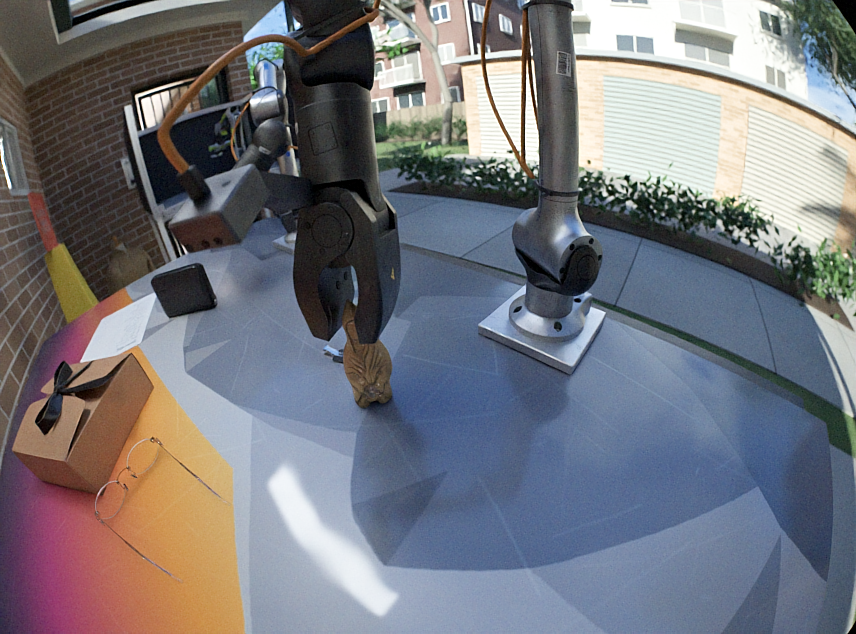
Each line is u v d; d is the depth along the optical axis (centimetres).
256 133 51.2
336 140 21.5
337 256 24.2
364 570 21.0
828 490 10.1
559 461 26.5
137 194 220.2
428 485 26.9
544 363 37.1
